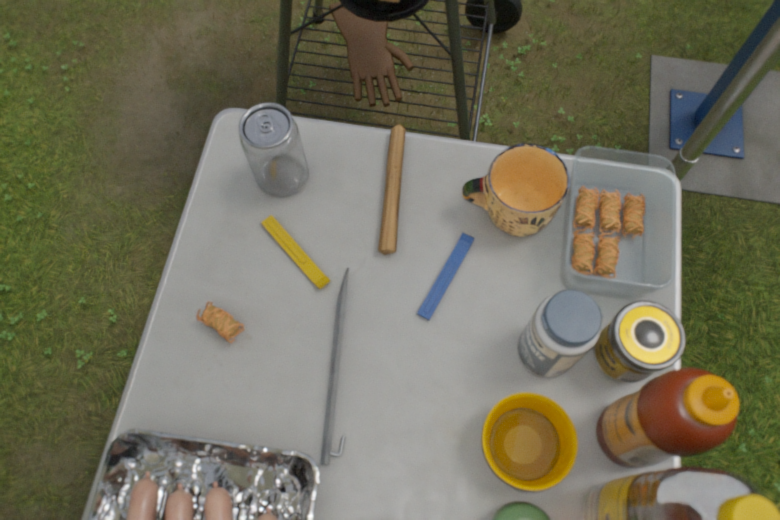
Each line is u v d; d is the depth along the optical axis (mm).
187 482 676
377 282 760
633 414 576
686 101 1675
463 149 829
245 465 682
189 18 1810
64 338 1460
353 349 730
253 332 738
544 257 771
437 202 800
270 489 673
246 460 680
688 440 516
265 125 716
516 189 798
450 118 1677
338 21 1560
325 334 737
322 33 1778
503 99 1672
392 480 676
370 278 762
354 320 743
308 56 1756
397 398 709
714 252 1528
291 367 722
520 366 721
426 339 734
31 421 1390
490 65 1740
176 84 1724
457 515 663
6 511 1322
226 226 789
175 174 1619
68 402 1405
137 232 1559
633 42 1766
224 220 793
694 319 1466
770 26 1308
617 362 661
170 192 1600
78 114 1690
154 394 712
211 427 698
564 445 664
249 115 722
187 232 787
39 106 1701
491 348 729
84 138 1662
